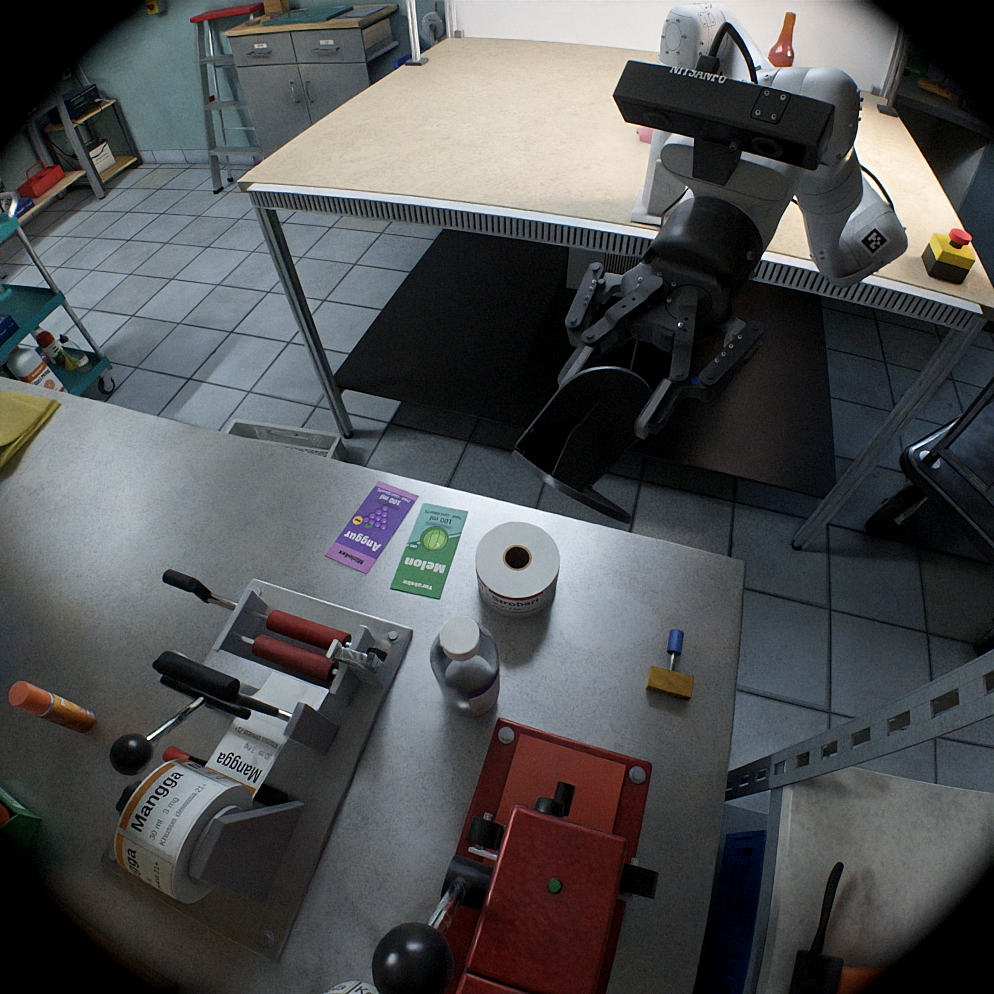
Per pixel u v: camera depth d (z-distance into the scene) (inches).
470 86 56.42
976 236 72.97
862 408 74.90
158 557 24.52
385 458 70.75
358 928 16.22
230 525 25.51
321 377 63.78
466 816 18.30
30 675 21.03
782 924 15.59
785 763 19.25
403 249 100.46
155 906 16.24
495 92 54.93
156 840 12.46
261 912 16.09
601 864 11.00
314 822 17.83
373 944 15.94
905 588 58.38
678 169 13.76
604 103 52.55
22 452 28.66
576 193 40.19
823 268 25.40
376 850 17.65
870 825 17.17
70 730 19.76
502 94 54.48
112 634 22.25
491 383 65.76
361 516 25.64
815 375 65.96
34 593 23.37
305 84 92.12
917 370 79.79
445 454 70.98
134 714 20.26
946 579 58.81
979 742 47.91
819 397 63.69
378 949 7.04
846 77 14.28
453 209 39.28
